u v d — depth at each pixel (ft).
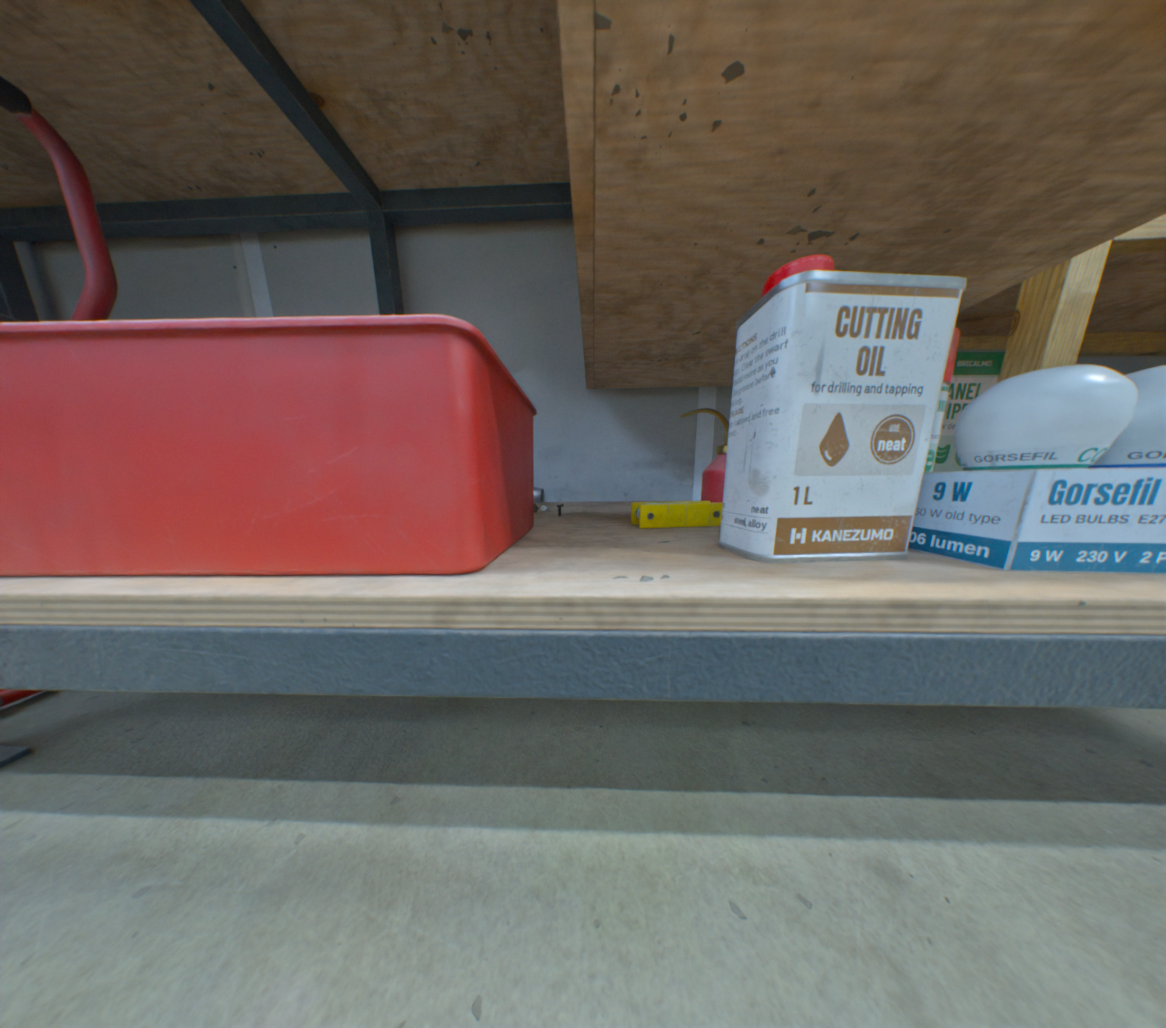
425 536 0.515
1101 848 0.537
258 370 0.458
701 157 0.643
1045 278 1.271
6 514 0.518
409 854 0.537
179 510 0.512
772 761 0.708
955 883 0.492
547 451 2.654
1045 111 0.568
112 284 1.285
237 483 0.499
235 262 2.442
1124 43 0.480
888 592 0.444
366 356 0.451
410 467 0.489
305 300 2.480
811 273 0.504
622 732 0.794
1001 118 0.578
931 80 0.522
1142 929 0.440
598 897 0.479
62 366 0.462
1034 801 0.615
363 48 1.408
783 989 0.391
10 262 2.335
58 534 0.525
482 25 1.340
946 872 0.506
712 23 0.455
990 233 0.850
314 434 0.479
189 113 1.647
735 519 0.688
